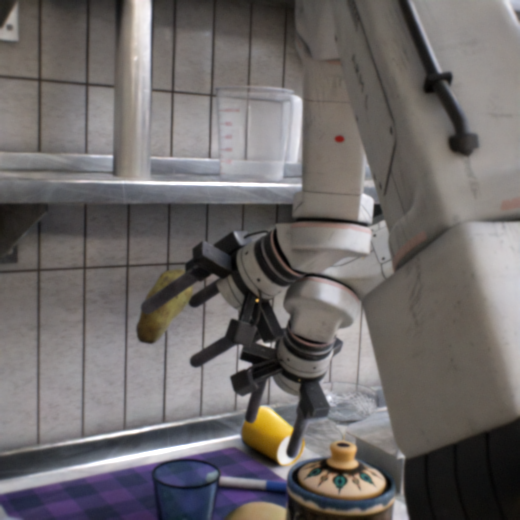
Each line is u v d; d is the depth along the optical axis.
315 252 0.801
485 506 0.283
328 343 0.911
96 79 1.240
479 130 0.337
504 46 0.360
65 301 1.262
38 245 1.226
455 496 0.299
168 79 1.309
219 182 1.061
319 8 0.530
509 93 0.346
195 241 1.381
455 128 0.332
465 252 0.295
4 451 1.221
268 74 1.417
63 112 1.217
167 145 1.325
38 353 1.250
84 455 1.290
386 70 0.361
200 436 1.413
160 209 1.334
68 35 1.205
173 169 1.313
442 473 0.309
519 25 0.369
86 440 1.289
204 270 0.858
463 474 0.296
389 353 0.344
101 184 0.964
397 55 0.360
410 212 0.340
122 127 1.100
